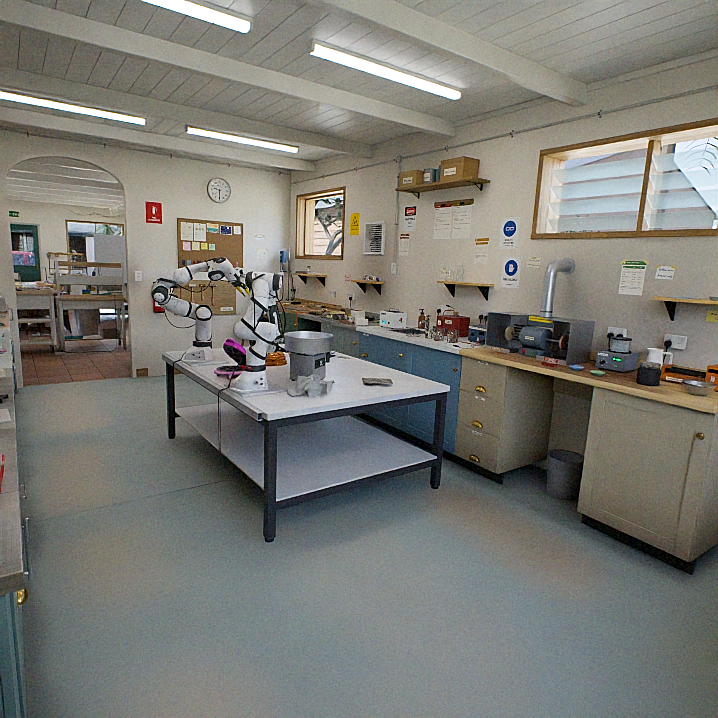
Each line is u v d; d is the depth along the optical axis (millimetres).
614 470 2731
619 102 3126
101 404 4896
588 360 3254
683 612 2222
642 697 1763
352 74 3278
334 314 5133
